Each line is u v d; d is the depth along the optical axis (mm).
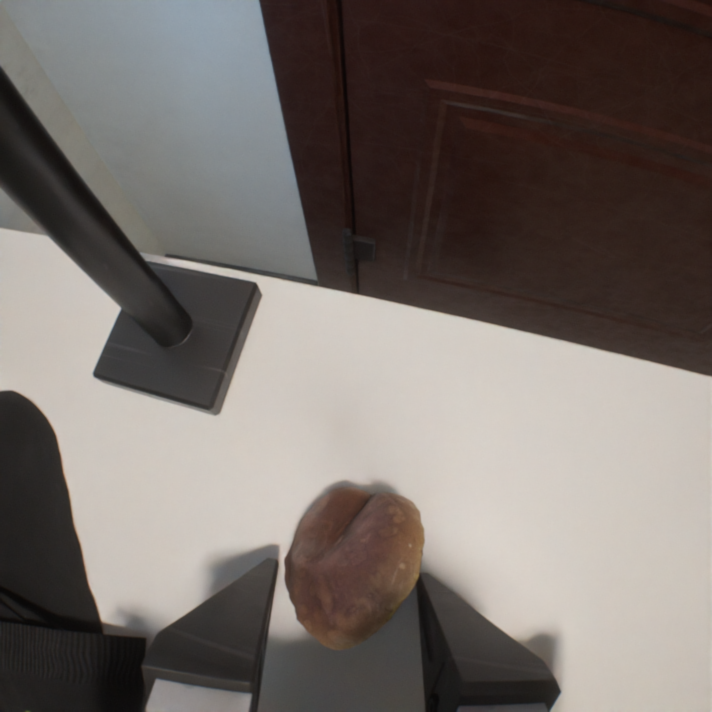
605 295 758
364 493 162
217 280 202
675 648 149
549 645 154
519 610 160
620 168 507
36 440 187
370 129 565
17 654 143
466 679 100
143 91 572
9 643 144
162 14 453
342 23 448
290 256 914
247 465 184
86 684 140
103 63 533
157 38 486
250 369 199
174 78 543
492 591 163
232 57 499
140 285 150
